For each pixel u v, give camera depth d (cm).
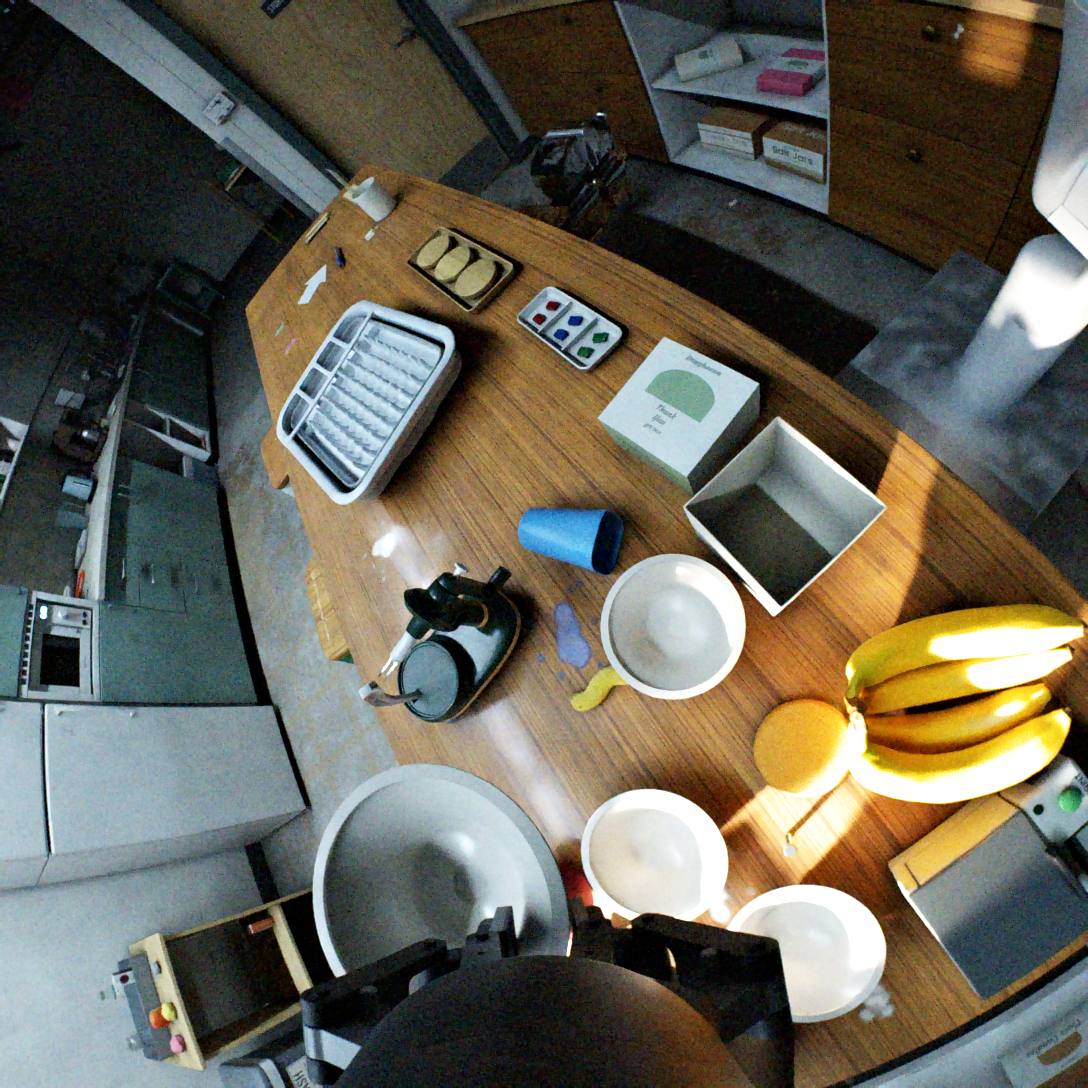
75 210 345.7
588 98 154.6
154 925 125.1
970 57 42.6
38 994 74.4
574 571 47.9
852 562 33.3
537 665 47.1
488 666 46.1
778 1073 17.1
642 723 39.5
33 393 262.7
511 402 59.2
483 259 71.4
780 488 38.3
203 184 411.1
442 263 74.6
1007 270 71.7
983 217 67.9
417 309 77.8
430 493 62.5
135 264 429.8
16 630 127.2
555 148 130.9
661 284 51.5
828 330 118.3
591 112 162.7
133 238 407.5
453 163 221.6
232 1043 85.8
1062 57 8.9
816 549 35.2
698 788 34.9
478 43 164.1
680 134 147.4
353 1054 6.5
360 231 105.1
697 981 7.9
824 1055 20.0
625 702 41.0
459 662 47.0
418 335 68.0
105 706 137.9
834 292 119.3
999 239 68.0
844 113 78.5
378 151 197.8
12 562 182.2
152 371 328.4
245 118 150.3
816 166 112.6
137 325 366.3
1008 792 19.2
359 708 179.5
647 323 51.1
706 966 8.0
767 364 41.9
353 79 163.7
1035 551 24.3
